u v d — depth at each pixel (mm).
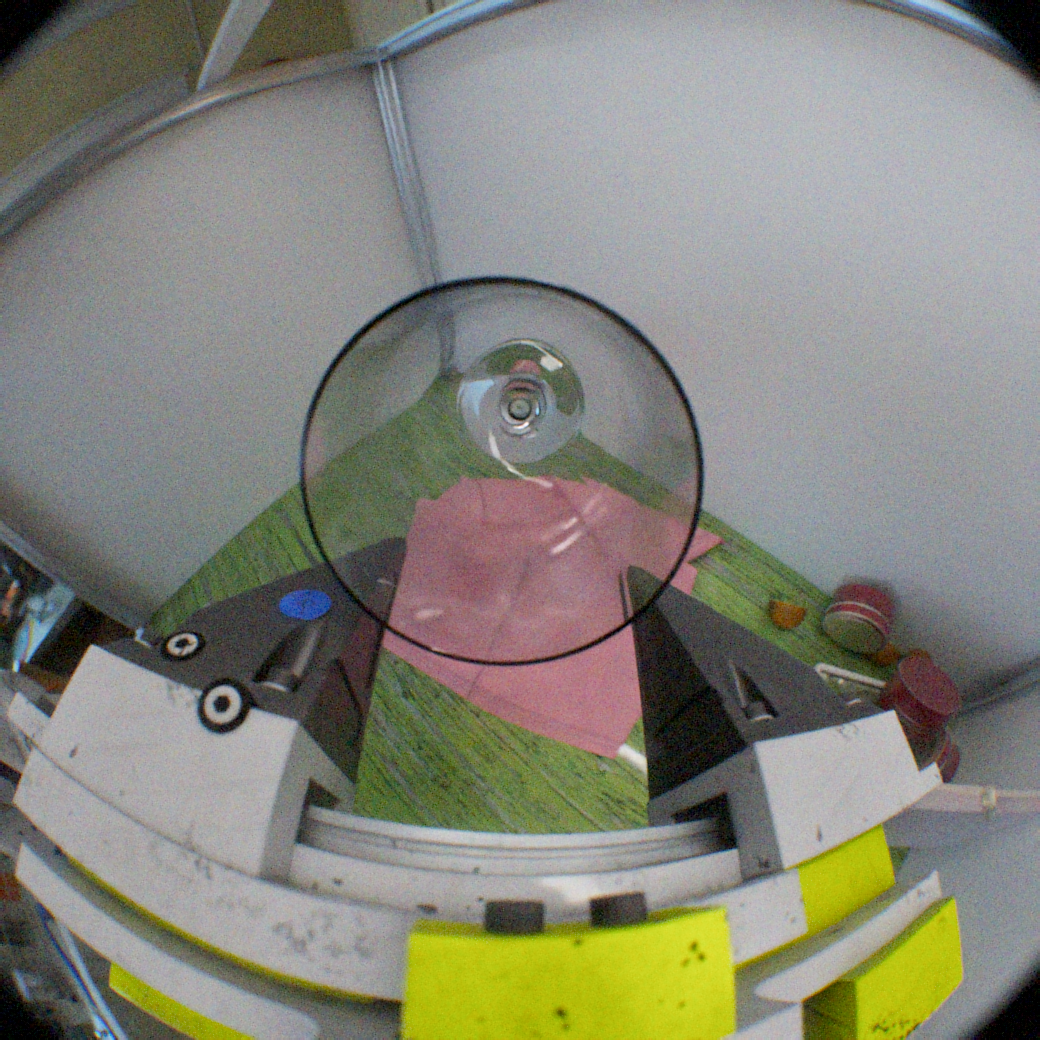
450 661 476
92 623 1272
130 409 381
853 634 371
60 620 715
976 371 160
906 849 219
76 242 190
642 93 209
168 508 506
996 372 142
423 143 412
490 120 327
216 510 587
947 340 171
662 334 422
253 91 222
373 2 415
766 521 482
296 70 227
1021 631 188
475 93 300
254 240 391
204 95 178
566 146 308
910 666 278
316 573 77
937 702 221
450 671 468
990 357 141
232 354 472
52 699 132
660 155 256
